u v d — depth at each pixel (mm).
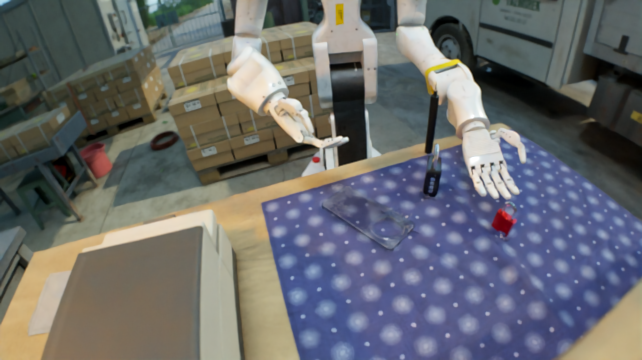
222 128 1809
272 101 543
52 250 547
